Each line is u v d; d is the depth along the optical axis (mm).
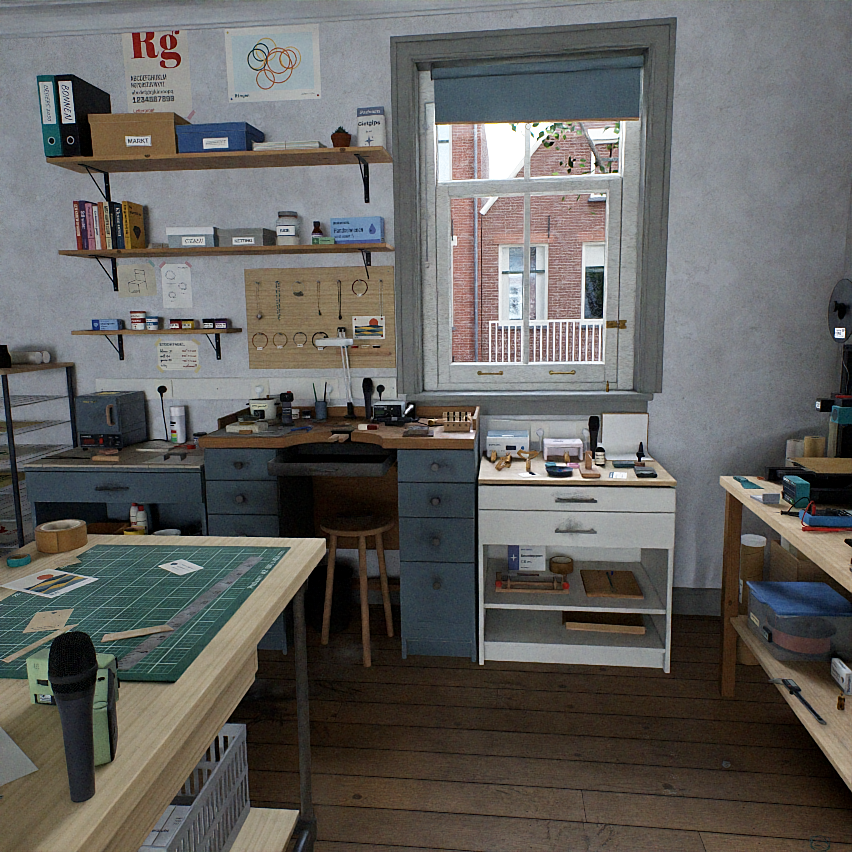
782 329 3181
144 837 1008
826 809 2098
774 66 3032
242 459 2937
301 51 3239
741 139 3087
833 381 3189
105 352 3559
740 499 2395
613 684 2783
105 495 3030
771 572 2995
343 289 3361
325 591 3087
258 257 3401
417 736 2465
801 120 3050
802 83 3030
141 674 1078
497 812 2092
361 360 3401
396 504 3400
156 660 1120
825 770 2269
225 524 2988
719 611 3382
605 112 3196
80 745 795
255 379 3450
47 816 786
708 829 2019
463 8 3123
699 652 3032
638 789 2184
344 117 3261
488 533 2843
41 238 3509
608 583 3077
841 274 3121
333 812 2104
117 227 3235
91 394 3361
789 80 3033
